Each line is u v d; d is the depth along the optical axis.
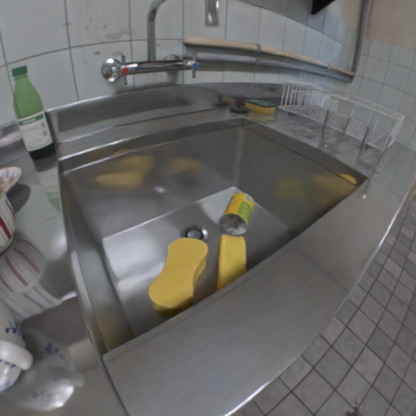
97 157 0.426
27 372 0.106
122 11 0.352
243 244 0.444
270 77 0.734
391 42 0.776
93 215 0.494
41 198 0.272
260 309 0.167
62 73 0.367
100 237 0.540
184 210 0.658
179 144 0.537
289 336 0.148
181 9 0.419
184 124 0.522
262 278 0.191
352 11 0.731
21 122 0.309
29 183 0.304
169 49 0.479
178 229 0.595
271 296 0.177
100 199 0.484
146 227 0.595
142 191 0.548
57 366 0.116
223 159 0.660
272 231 0.600
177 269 0.429
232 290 0.181
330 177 0.445
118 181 0.490
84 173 0.426
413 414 0.469
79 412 0.094
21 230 0.220
